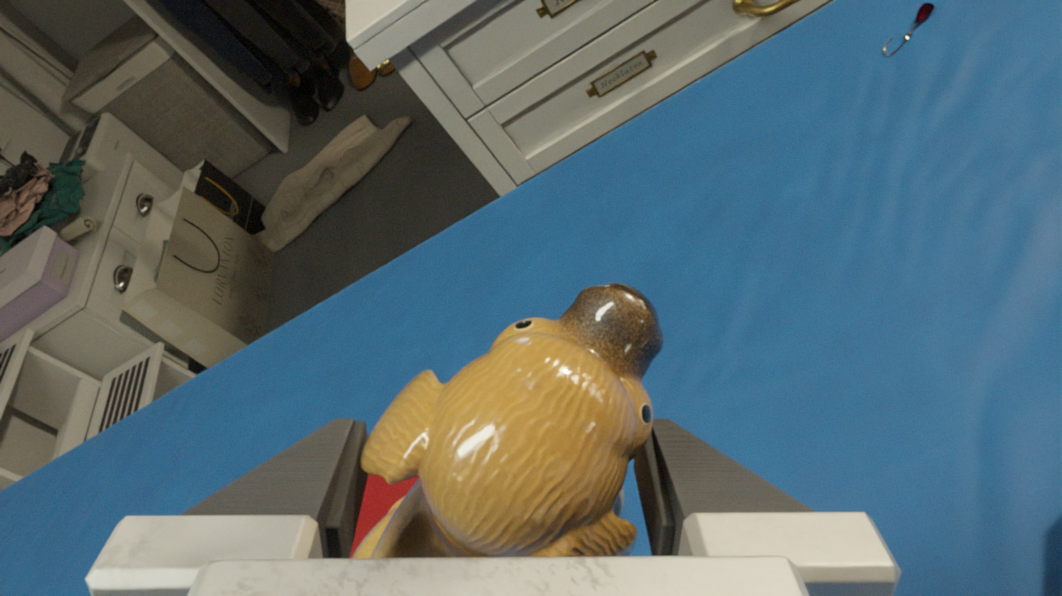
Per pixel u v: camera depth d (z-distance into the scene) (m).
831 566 0.098
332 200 2.406
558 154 0.822
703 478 0.119
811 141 0.482
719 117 0.538
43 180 2.183
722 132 0.527
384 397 0.547
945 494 0.329
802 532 0.103
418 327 0.572
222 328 2.062
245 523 0.102
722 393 0.412
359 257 2.189
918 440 0.348
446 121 0.770
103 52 2.671
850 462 0.357
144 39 2.505
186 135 2.784
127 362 2.035
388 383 0.553
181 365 2.142
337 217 2.382
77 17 2.953
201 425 0.642
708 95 0.557
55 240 2.039
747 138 0.512
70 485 0.693
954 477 0.331
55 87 2.672
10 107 2.621
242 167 2.923
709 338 0.436
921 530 0.326
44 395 2.021
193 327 2.049
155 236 2.200
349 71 2.981
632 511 0.399
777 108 0.514
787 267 0.437
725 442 0.395
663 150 0.547
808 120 0.493
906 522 0.331
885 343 0.382
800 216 0.453
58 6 2.914
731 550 0.100
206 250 2.159
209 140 2.816
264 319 2.241
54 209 2.141
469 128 0.780
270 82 2.742
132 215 2.264
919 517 0.329
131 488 0.641
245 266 2.278
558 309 0.510
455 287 0.577
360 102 2.771
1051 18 0.443
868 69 0.493
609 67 0.768
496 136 0.792
